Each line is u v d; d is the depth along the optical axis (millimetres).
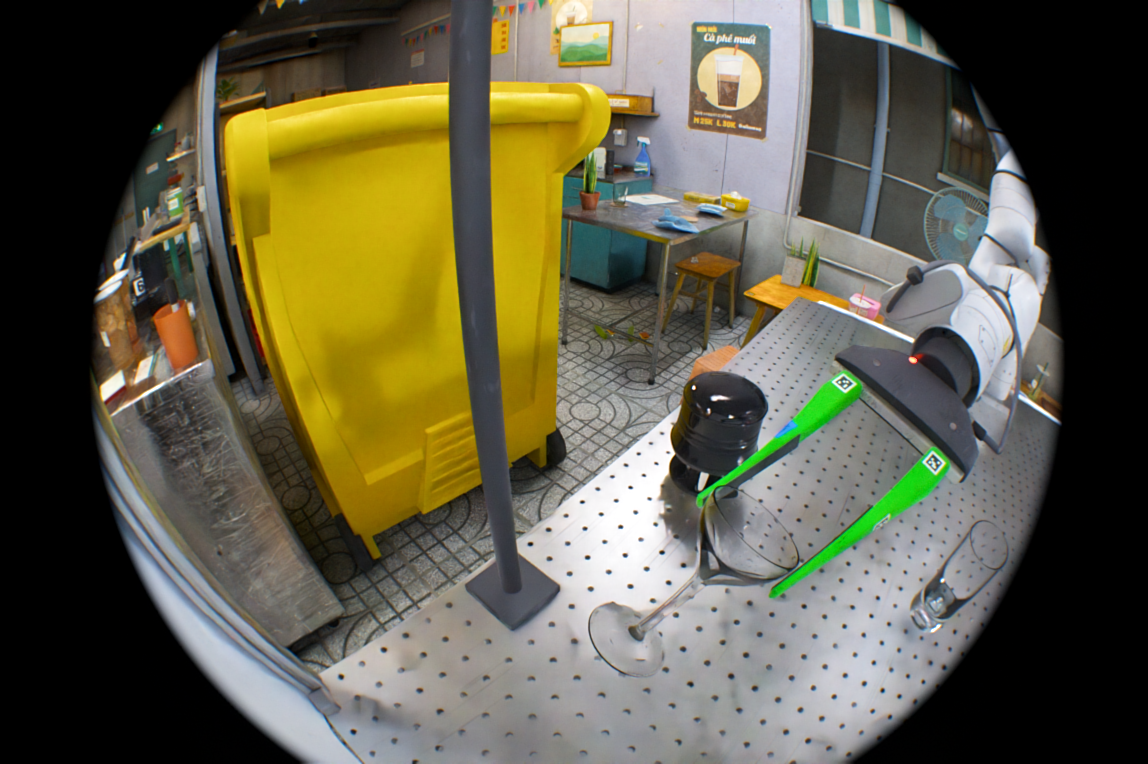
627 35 2490
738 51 2094
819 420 258
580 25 2657
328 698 231
